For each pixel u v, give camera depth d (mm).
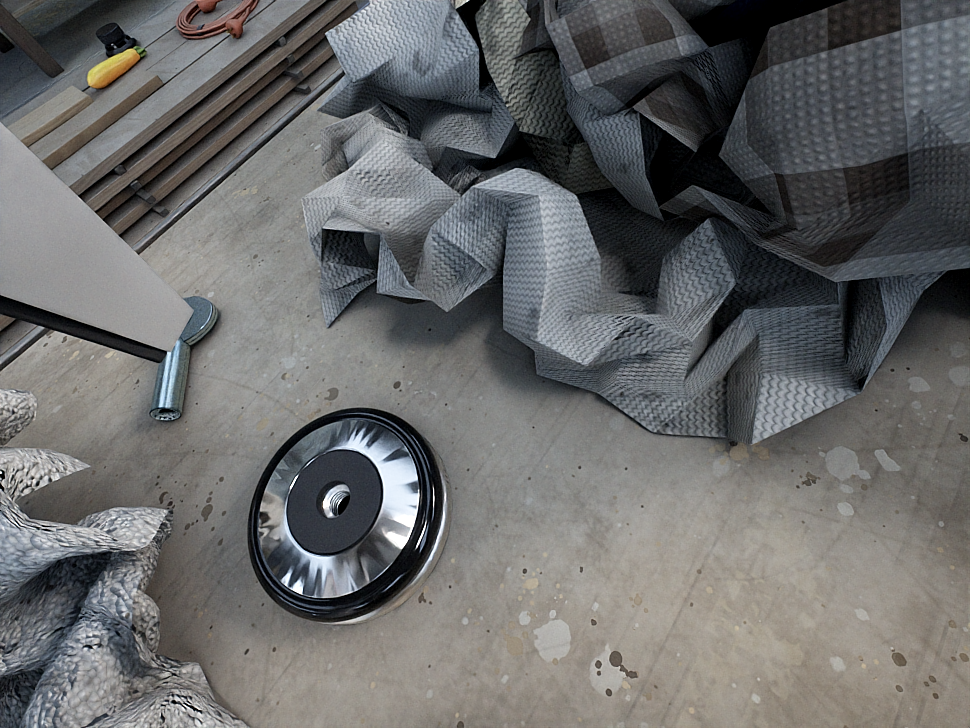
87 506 155
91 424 173
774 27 83
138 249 219
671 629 105
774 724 94
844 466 114
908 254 82
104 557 129
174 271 207
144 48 1434
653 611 107
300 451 132
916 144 76
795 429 120
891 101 74
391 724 108
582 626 109
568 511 122
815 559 106
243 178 231
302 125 244
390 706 109
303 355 167
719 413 123
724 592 106
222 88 1349
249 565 133
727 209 104
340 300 174
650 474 122
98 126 1249
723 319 123
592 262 112
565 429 133
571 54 117
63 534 103
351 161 159
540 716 102
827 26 77
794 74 81
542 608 113
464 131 169
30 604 121
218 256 205
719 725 96
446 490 127
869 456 114
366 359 160
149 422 167
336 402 154
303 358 167
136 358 185
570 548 118
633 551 114
